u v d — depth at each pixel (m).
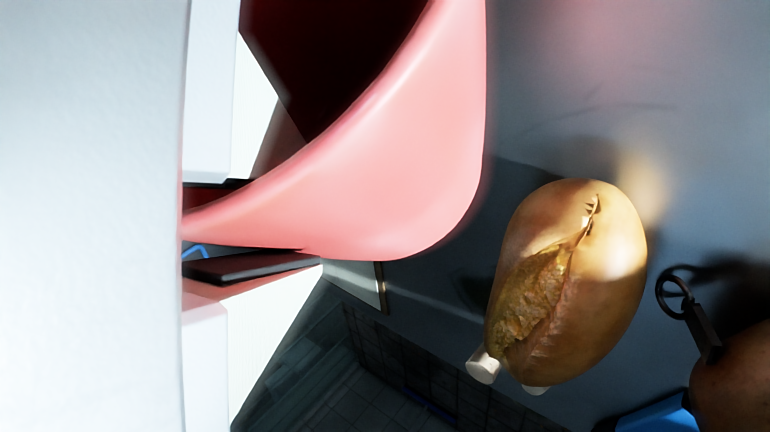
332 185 0.063
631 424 0.247
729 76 0.132
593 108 0.175
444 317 0.349
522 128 0.204
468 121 0.087
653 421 0.230
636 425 0.243
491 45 0.190
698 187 0.161
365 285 0.405
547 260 0.176
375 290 0.396
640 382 0.241
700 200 0.163
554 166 0.204
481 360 0.293
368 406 2.756
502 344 0.226
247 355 0.064
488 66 0.198
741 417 0.132
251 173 0.062
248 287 0.066
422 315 0.372
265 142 0.064
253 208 0.061
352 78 0.161
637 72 0.154
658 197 0.176
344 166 0.061
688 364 0.209
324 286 0.487
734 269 0.167
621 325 0.176
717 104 0.140
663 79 0.149
